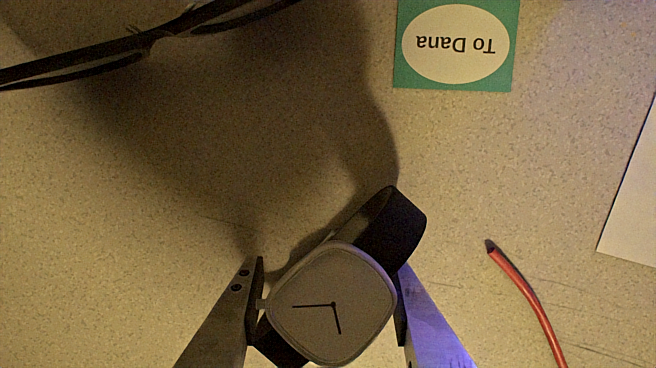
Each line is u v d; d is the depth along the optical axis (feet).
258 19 0.596
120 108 0.624
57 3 0.606
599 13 0.595
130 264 0.657
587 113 0.614
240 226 0.645
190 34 0.517
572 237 0.639
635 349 0.661
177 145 0.630
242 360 0.468
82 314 0.669
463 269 0.649
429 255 0.647
